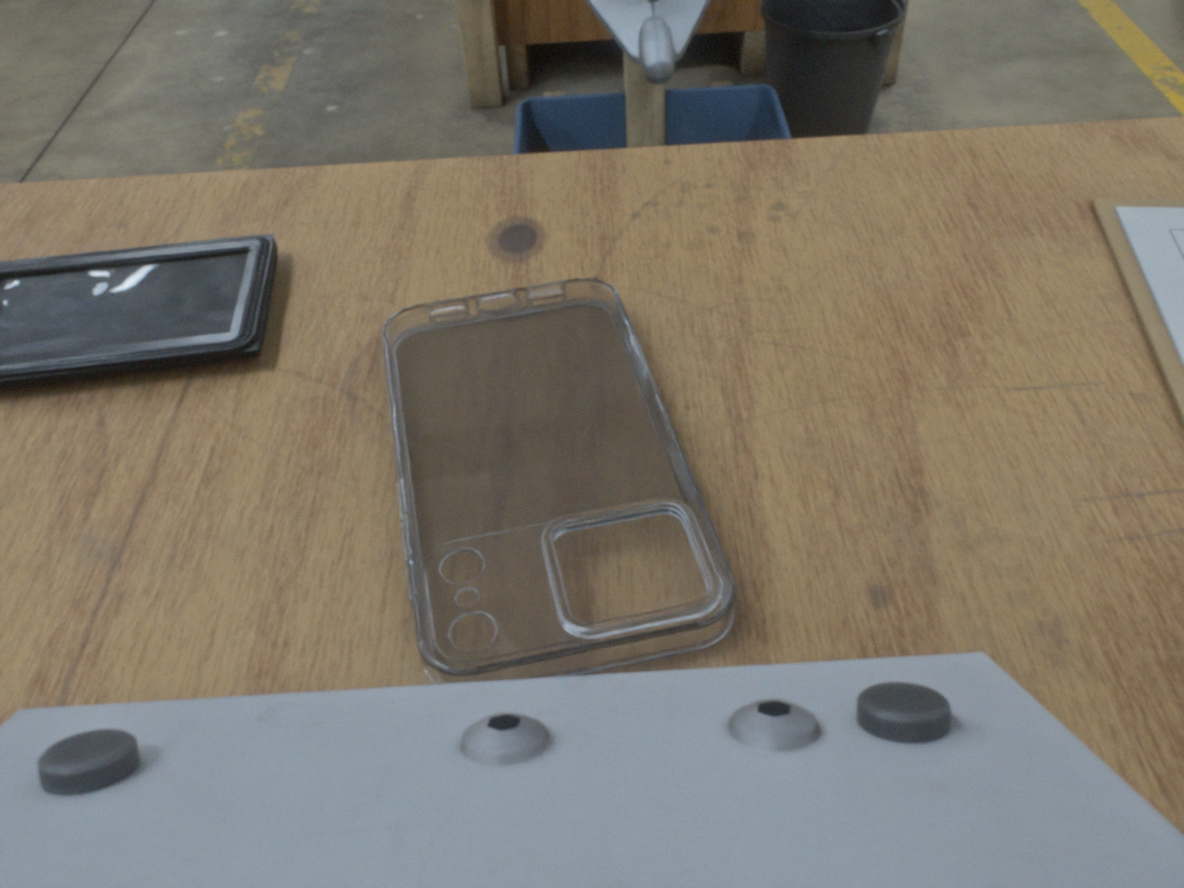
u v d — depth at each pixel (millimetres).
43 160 2178
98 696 256
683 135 1905
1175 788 223
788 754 66
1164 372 315
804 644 255
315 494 301
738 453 304
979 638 253
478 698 76
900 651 252
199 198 428
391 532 289
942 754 65
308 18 2652
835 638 256
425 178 429
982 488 288
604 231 393
